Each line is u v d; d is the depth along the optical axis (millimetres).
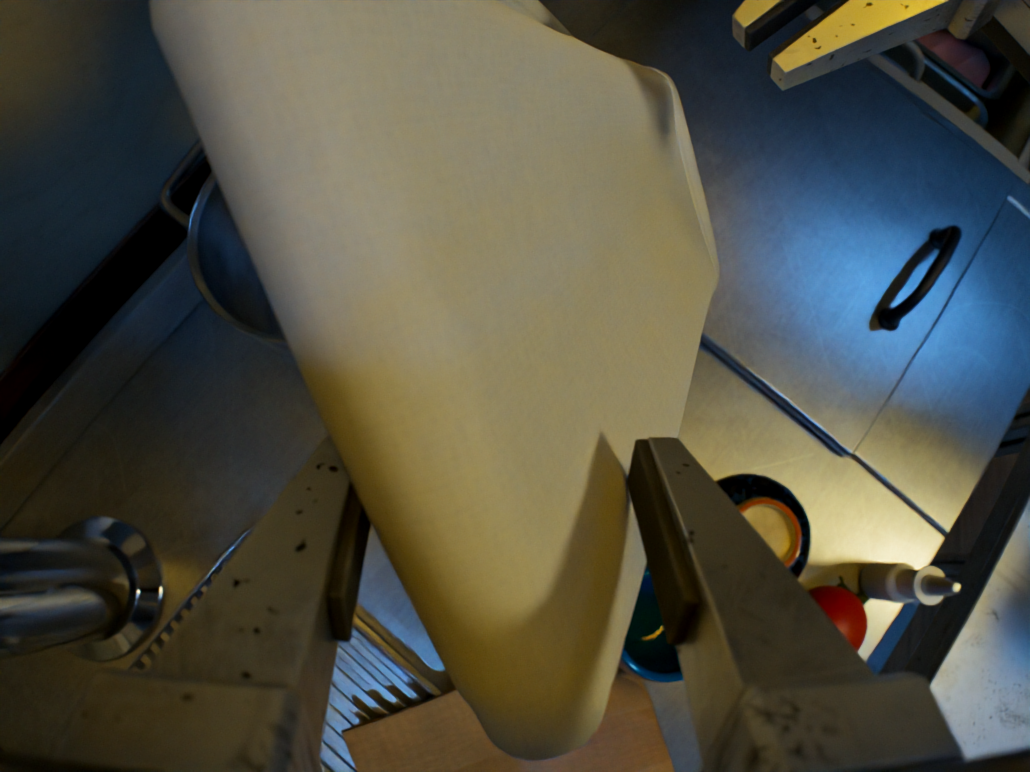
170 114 436
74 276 460
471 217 80
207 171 502
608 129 135
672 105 236
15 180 365
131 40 369
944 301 521
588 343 114
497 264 85
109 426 515
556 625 84
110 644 464
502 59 88
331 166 63
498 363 81
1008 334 529
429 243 71
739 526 85
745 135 557
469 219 79
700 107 564
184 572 488
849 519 495
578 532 92
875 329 516
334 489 88
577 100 115
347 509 86
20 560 356
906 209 541
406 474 73
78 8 325
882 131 560
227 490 503
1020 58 149
